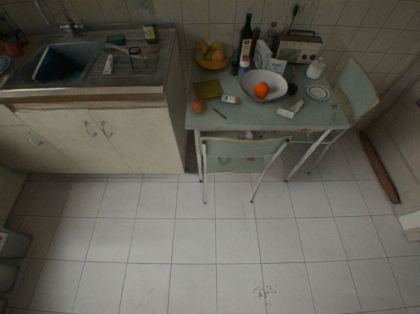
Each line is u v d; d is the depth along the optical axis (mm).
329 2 959
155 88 782
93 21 1040
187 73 1344
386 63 1250
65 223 1354
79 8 981
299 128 883
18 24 1031
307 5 968
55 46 1007
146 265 1213
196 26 1075
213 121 881
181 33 1108
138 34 1029
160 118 922
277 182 1523
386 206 1401
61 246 1269
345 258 1219
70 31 1067
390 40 1115
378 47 1157
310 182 1520
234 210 1406
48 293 1117
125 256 1241
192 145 1725
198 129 948
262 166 1093
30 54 945
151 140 1080
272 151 862
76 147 1142
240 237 1304
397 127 1448
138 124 960
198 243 1285
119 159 1268
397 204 1407
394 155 1463
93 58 908
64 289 1132
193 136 1780
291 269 1193
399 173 1419
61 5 893
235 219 1370
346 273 1171
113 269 1198
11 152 1193
